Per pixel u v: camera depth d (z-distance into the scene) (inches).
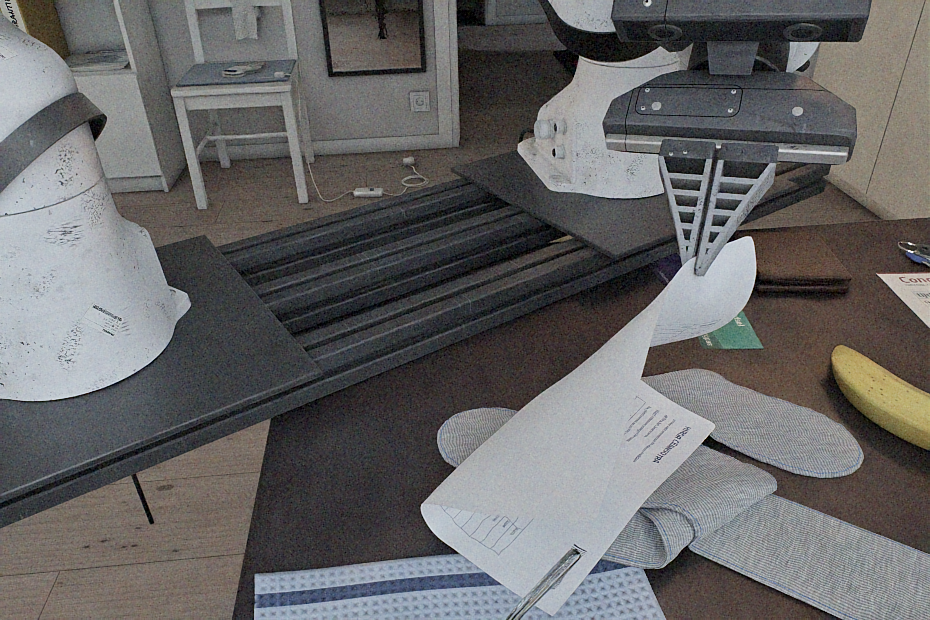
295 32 112.52
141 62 106.39
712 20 14.37
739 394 22.69
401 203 32.72
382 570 17.50
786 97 15.51
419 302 25.12
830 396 22.71
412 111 124.54
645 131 16.62
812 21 13.69
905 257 30.23
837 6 13.39
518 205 31.49
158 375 21.49
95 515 57.76
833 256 28.88
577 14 21.06
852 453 20.37
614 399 13.59
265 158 126.62
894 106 92.98
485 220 30.67
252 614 16.63
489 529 18.41
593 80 30.19
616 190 31.49
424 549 18.07
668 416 21.41
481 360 24.79
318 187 114.74
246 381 21.13
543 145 35.54
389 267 27.59
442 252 28.79
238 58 117.45
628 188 31.40
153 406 20.26
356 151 127.63
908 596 16.46
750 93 15.83
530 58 184.09
